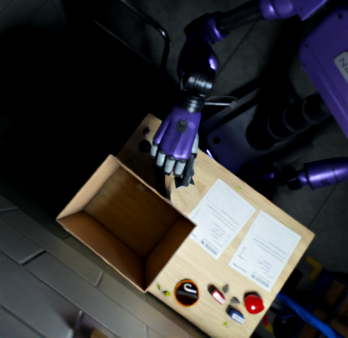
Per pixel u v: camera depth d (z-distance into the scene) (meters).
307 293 2.292
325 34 0.967
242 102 2.199
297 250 1.403
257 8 1.128
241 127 2.072
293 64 2.431
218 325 1.352
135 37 2.362
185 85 0.988
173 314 1.319
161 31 1.422
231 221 1.391
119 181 1.374
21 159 2.226
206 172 1.404
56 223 1.379
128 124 2.104
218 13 1.275
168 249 1.070
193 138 1.037
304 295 2.289
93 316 0.833
